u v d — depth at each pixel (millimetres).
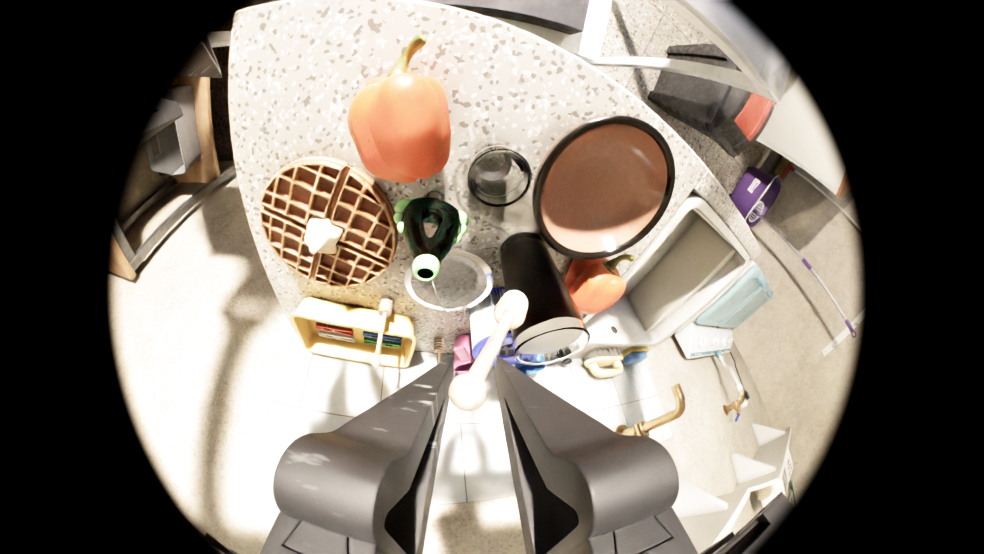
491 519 294
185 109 220
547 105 168
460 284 334
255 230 212
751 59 86
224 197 520
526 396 66
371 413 51
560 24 408
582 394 530
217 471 155
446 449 359
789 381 718
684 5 76
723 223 276
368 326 326
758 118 345
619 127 143
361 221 225
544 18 393
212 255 386
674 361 771
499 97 162
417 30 109
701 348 803
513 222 264
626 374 624
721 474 439
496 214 254
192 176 428
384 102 104
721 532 144
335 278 280
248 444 221
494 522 291
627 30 503
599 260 277
